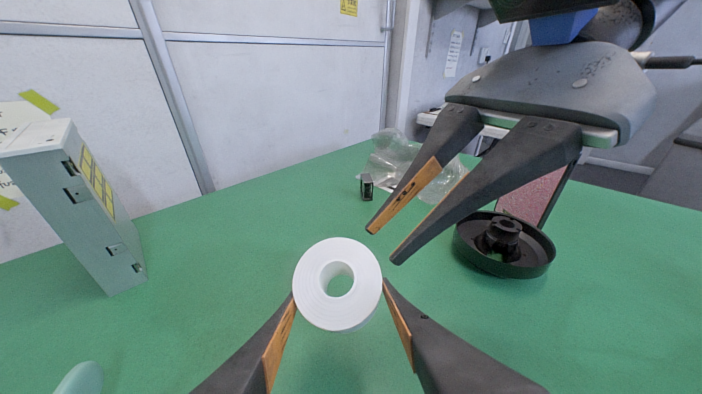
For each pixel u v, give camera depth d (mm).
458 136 185
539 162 135
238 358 104
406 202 194
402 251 160
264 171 777
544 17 149
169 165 549
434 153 184
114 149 473
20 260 366
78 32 391
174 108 516
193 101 570
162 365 241
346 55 854
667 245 388
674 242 394
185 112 528
